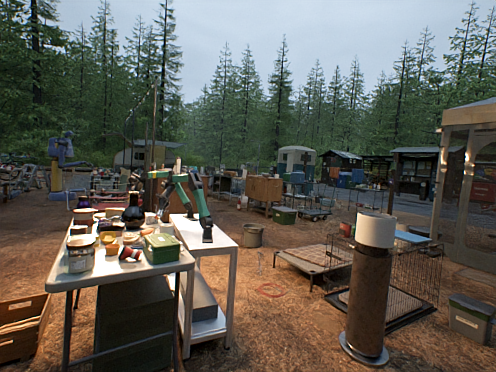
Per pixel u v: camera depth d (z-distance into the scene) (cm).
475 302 203.0
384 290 161.3
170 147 1239.4
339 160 1844.5
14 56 1596.2
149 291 151.7
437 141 2443.0
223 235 180.1
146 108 2137.7
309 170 1069.4
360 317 164.9
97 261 118.1
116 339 133.2
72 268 102.3
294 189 622.8
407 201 1135.6
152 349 143.2
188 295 149.9
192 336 155.8
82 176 1242.1
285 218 519.4
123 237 143.5
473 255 346.2
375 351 163.3
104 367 131.8
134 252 120.3
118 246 127.6
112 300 140.0
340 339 179.5
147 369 143.0
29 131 1581.6
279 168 1129.2
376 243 158.9
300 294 243.1
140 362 140.6
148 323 140.6
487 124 338.3
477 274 328.7
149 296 146.3
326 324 199.1
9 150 1454.3
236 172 728.2
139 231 169.0
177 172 409.3
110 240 140.3
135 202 172.1
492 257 330.9
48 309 177.9
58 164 605.7
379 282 159.9
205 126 4181.9
